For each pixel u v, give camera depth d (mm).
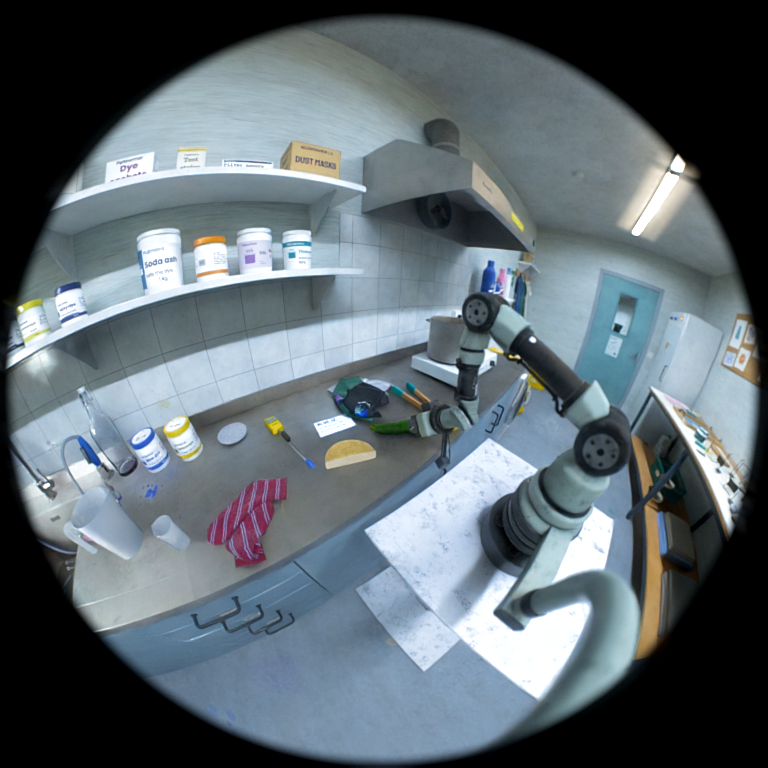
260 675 333
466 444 893
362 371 1056
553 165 785
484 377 1056
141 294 340
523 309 2468
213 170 226
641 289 1411
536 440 1878
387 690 360
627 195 599
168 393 494
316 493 457
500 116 513
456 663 457
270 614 413
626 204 704
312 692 318
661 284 1138
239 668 329
